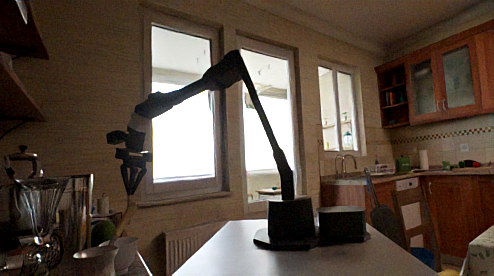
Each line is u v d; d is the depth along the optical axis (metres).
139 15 2.016
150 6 2.049
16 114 1.307
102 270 0.376
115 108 1.777
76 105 1.645
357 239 0.568
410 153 3.805
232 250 0.578
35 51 1.427
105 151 1.716
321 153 3.017
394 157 4.009
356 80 3.742
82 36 1.701
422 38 3.663
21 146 0.933
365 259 0.464
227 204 2.223
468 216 2.789
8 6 1.070
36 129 1.517
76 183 0.690
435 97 3.267
